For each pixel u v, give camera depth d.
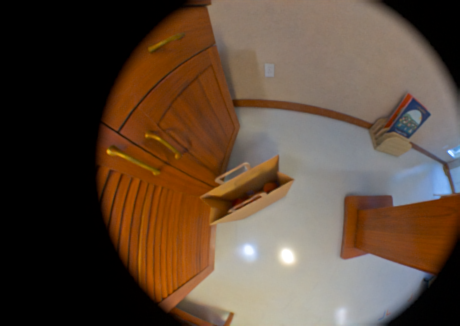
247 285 0.469
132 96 0.081
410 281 0.390
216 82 0.386
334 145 0.919
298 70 0.642
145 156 0.147
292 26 0.348
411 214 0.262
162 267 0.139
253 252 0.578
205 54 0.237
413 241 0.209
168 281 0.135
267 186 0.626
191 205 0.350
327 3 0.197
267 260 0.565
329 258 0.584
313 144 0.902
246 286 0.464
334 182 0.797
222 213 0.396
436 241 0.122
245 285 0.467
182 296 0.151
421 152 1.105
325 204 0.733
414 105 0.490
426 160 1.067
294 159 0.840
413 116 0.569
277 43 0.459
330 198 0.751
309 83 0.736
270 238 0.627
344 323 0.305
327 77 0.655
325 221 0.688
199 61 0.229
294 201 0.729
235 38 0.404
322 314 0.371
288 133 0.922
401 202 0.759
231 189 0.431
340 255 0.578
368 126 1.017
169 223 0.221
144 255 0.100
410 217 0.263
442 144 0.749
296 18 0.300
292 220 0.682
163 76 0.135
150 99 0.126
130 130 0.097
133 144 0.110
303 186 0.771
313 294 0.461
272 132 0.915
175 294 0.130
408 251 0.211
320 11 0.244
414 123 0.618
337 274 0.528
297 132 0.934
